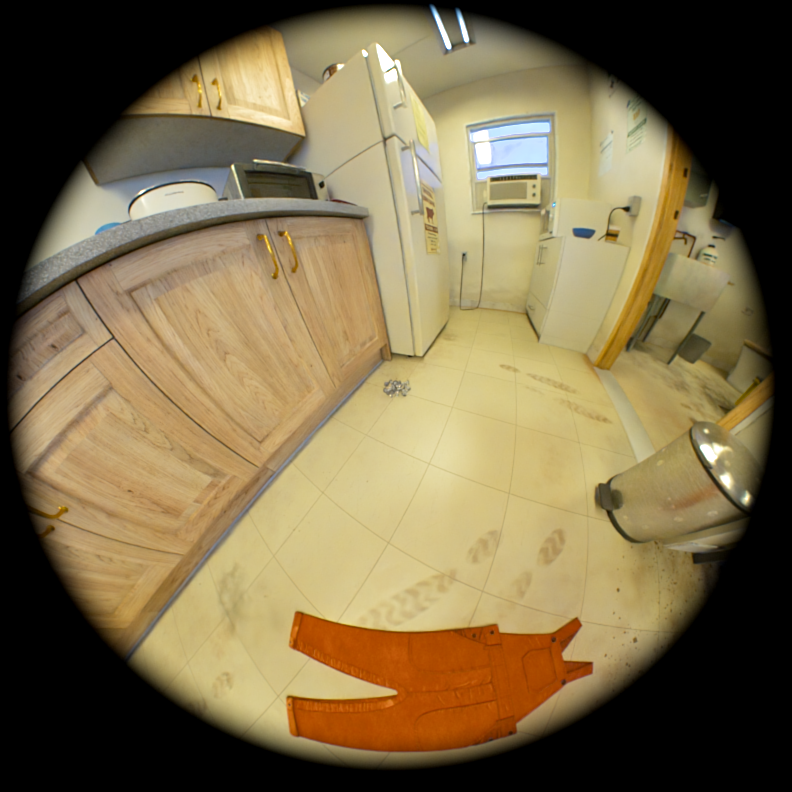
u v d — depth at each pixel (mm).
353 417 803
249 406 427
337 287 608
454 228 1328
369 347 896
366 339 860
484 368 908
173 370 231
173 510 219
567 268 617
